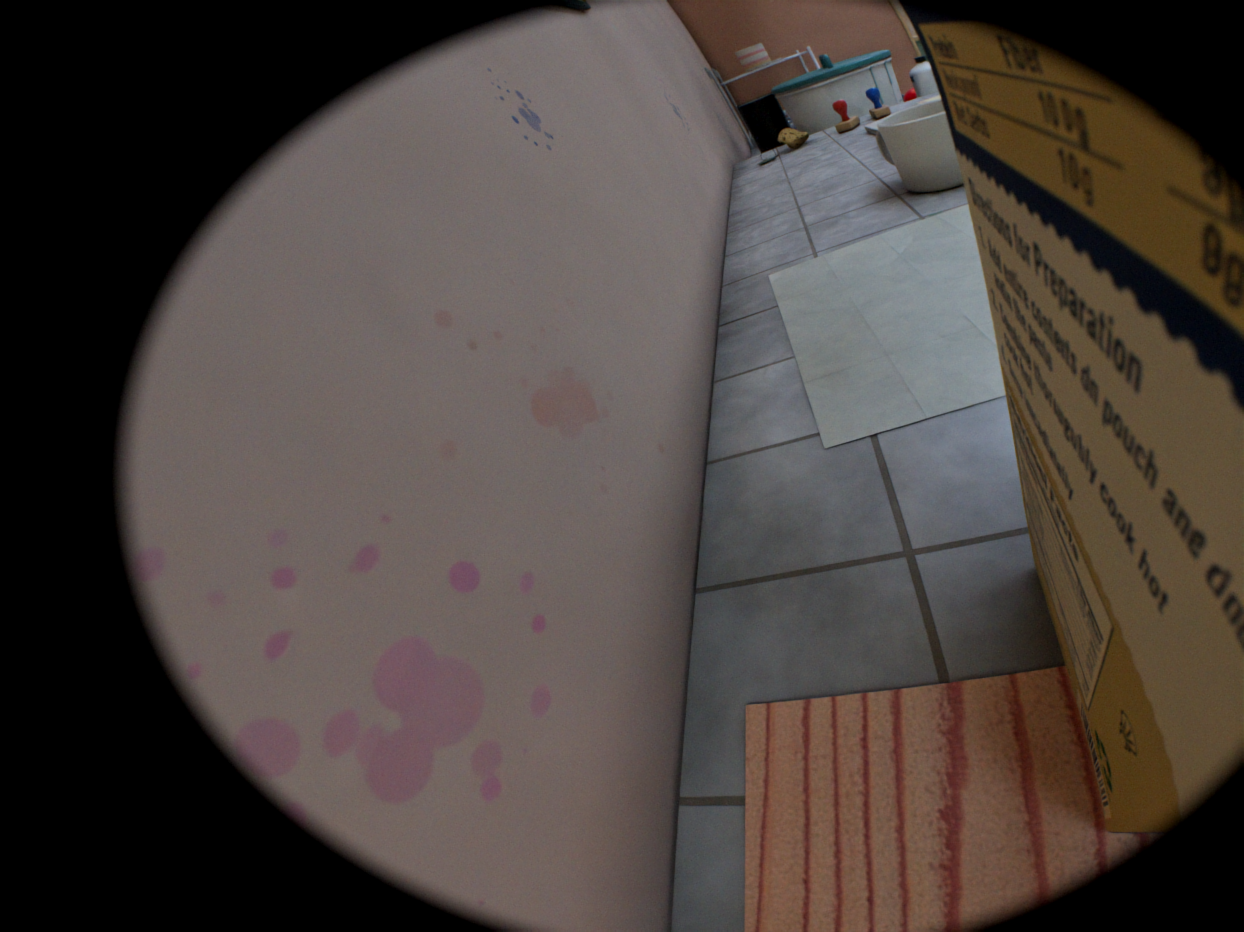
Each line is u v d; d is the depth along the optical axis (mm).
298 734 82
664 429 275
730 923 133
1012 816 128
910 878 126
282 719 81
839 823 145
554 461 183
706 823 160
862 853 136
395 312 139
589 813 136
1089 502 63
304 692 87
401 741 100
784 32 1722
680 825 163
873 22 1667
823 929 122
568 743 140
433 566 125
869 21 1664
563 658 152
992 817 130
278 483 97
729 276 523
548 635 151
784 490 263
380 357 131
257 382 99
